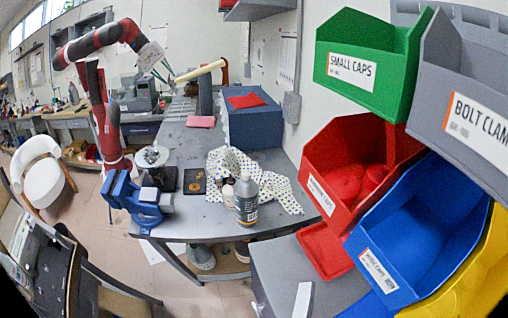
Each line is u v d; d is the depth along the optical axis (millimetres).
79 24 1128
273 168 774
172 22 1689
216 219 496
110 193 331
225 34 1919
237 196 420
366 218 145
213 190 619
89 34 390
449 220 116
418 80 93
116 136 671
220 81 2091
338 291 224
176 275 727
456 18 119
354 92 166
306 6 611
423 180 203
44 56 963
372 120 309
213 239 428
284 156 861
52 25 888
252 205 430
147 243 912
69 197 882
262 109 876
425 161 161
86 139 1701
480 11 63
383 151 314
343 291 219
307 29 631
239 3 618
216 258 833
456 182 129
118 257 646
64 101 1289
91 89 536
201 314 449
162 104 1607
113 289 282
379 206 144
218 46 1945
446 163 159
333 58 192
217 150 745
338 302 189
